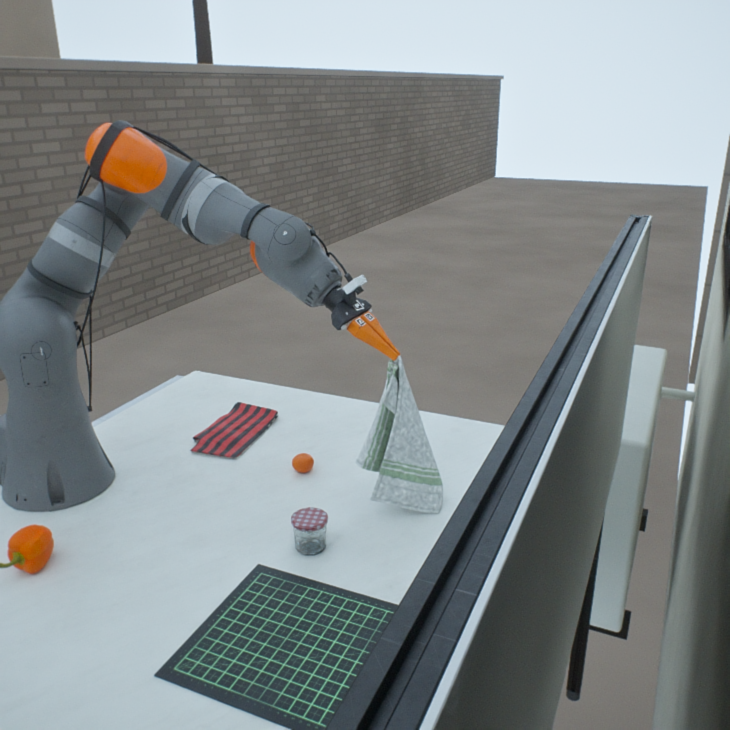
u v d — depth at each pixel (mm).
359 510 1527
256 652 1141
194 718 1026
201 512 1524
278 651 1143
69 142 4512
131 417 1966
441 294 6065
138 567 1351
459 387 4193
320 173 7519
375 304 5801
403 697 340
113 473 1659
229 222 1400
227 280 6279
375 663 360
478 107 12201
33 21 5729
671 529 2841
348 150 8027
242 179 6263
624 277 1076
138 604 1254
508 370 4438
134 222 1542
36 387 1445
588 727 1969
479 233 8555
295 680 1087
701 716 855
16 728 1013
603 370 932
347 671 1103
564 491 699
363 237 8378
